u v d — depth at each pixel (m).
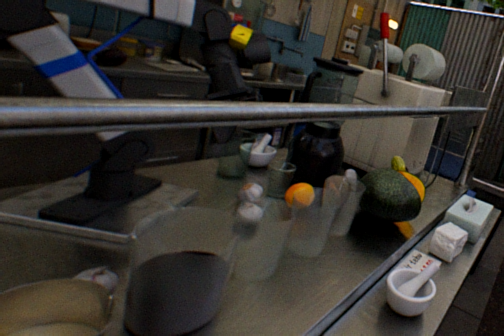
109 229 0.575
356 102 1.228
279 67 2.697
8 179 1.444
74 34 1.921
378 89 1.198
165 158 1.985
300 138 0.994
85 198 0.619
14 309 0.339
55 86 0.546
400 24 5.349
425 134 1.329
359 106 0.486
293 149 0.991
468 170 1.409
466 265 0.897
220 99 0.714
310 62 3.786
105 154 0.650
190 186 0.811
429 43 5.194
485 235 1.115
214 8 0.652
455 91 0.961
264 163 1.025
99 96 0.585
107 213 0.612
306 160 0.978
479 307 2.072
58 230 0.555
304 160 0.978
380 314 0.637
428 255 0.890
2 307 0.330
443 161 2.321
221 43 0.690
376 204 0.858
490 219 1.265
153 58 2.132
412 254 0.867
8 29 0.482
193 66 2.302
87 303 0.370
